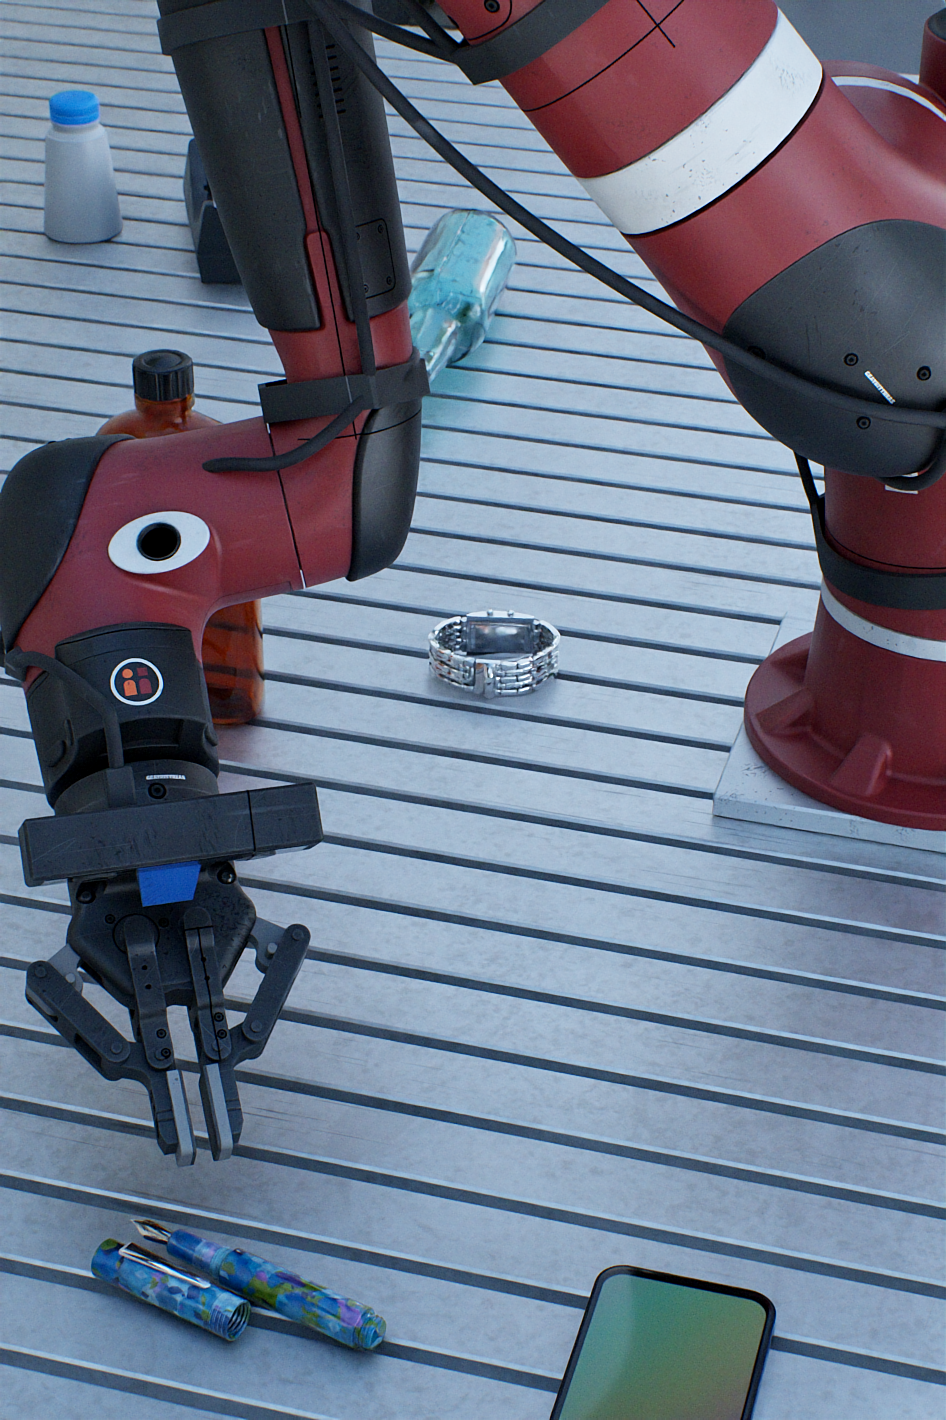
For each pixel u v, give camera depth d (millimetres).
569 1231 1164
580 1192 1185
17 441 1813
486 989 1317
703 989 1308
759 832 1422
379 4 5257
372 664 1567
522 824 1428
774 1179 1199
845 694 1426
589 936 1345
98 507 1238
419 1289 1134
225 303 2010
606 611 1620
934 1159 1204
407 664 1567
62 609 1221
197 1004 1166
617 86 1045
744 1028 1284
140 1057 1159
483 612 1562
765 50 1059
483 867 1403
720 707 1528
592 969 1321
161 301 2021
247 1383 1088
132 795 1129
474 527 1711
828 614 1430
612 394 1878
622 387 1893
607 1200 1180
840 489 1391
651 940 1341
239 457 1238
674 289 1116
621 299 2021
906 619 1381
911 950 1335
